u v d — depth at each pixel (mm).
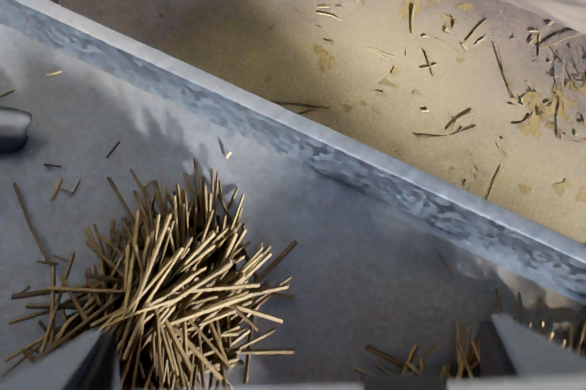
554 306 614
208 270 582
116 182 635
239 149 662
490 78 1730
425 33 1779
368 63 1719
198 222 606
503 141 1645
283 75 1680
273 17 1761
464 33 1791
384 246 628
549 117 1690
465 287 616
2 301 575
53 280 563
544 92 1724
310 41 1735
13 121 635
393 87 1691
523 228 598
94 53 673
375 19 1787
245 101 634
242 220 628
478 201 607
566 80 1747
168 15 1736
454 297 611
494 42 1785
